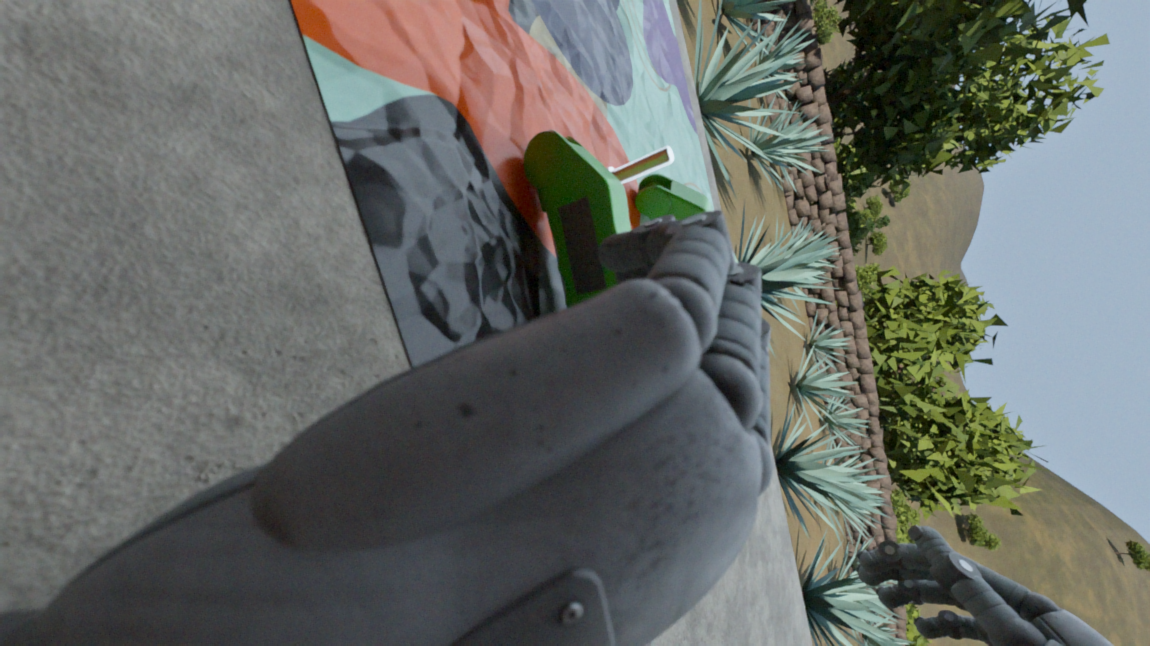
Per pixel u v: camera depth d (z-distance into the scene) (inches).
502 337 2.17
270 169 4.84
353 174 5.62
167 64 4.20
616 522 2.06
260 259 4.64
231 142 4.56
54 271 3.42
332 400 5.06
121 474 3.57
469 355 2.06
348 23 5.86
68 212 3.53
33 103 3.44
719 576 2.92
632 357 2.07
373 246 5.72
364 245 5.65
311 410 4.85
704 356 2.93
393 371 5.75
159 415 3.82
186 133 4.25
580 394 1.97
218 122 4.49
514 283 7.93
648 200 12.43
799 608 23.59
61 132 3.55
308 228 5.10
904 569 10.68
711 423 2.41
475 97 7.75
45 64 3.52
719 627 13.81
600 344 2.06
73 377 3.43
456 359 2.06
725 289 3.80
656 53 16.42
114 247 3.72
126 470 3.60
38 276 3.35
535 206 8.78
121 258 3.75
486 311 7.25
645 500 2.14
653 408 2.32
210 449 4.08
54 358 3.36
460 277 6.89
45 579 3.17
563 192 8.08
